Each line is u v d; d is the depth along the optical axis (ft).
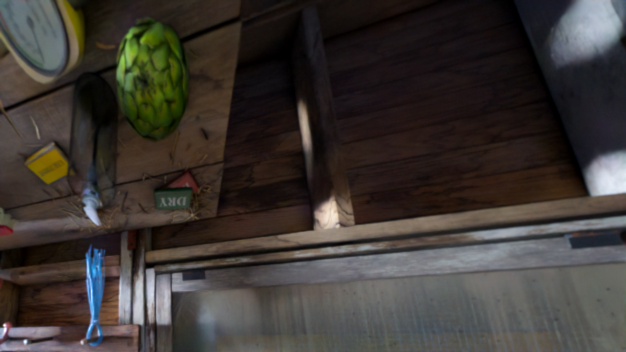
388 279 1.385
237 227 1.970
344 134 1.840
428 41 1.785
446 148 1.622
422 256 1.324
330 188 1.542
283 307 1.526
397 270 1.347
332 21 1.910
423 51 1.785
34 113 0.935
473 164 1.564
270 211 1.912
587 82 1.356
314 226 1.758
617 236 1.107
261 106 2.105
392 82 1.808
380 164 1.730
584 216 1.182
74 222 1.763
